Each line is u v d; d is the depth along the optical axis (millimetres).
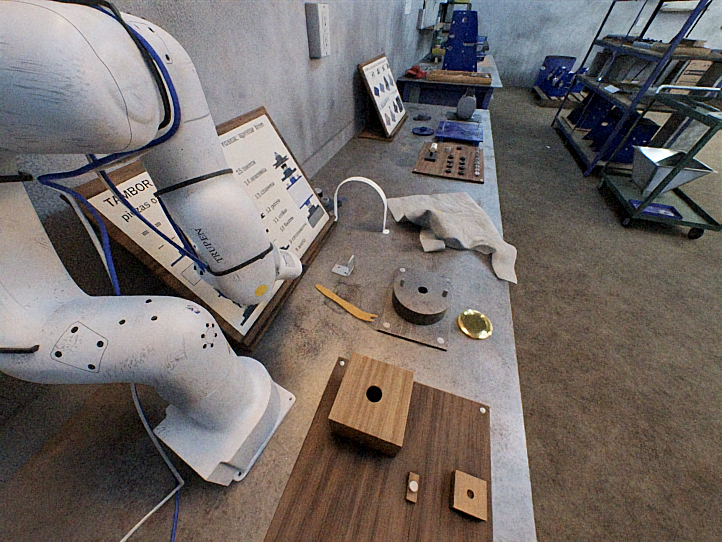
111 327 210
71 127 151
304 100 838
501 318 555
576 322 1470
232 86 559
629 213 2051
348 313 560
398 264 670
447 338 511
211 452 321
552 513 908
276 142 631
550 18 5308
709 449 1046
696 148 1637
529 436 1072
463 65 2098
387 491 347
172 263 405
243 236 284
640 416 1130
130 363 209
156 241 392
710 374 1265
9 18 127
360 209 853
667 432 1087
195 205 256
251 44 581
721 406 1162
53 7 135
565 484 964
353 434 358
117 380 220
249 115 575
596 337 1403
